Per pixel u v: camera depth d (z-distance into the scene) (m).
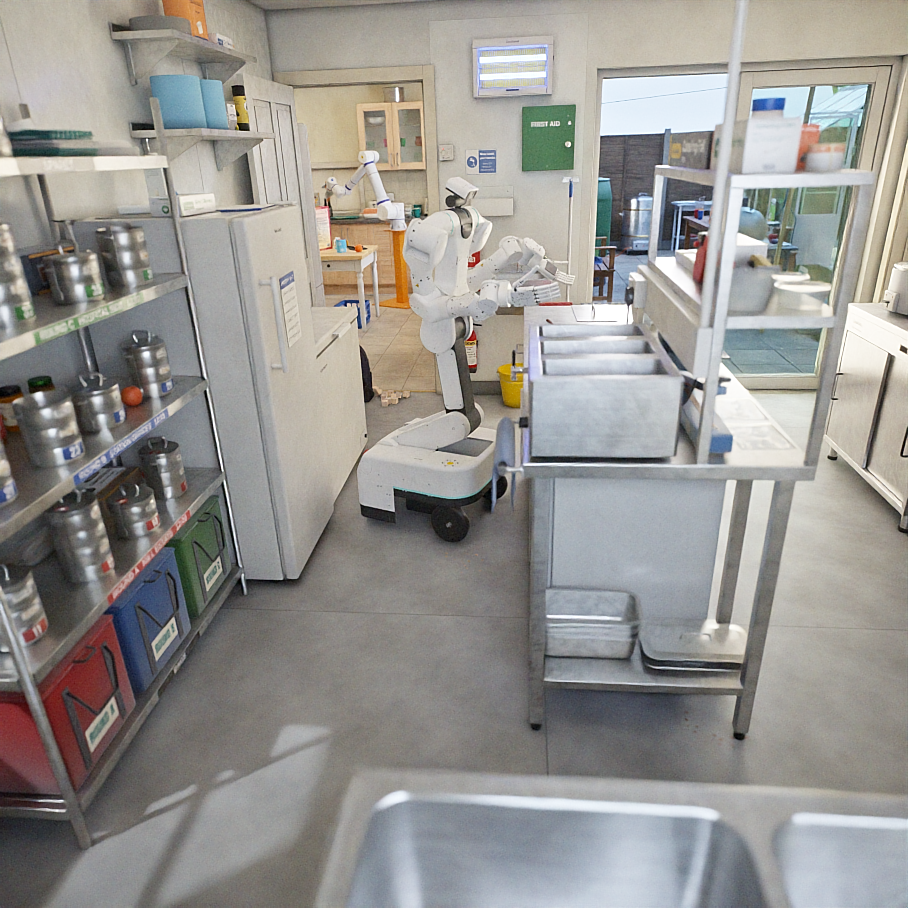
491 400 4.911
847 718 2.114
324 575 2.926
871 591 2.702
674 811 0.821
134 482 2.437
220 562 2.622
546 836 0.854
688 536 2.167
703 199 11.132
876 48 3.971
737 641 2.093
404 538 3.187
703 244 1.860
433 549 3.091
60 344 2.365
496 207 4.402
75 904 1.658
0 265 1.565
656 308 2.031
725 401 2.079
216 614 2.699
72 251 2.135
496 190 4.468
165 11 2.847
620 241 11.703
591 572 2.253
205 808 1.892
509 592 2.772
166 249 2.324
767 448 1.751
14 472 1.737
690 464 1.679
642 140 11.059
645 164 11.195
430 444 3.160
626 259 10.808
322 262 6.687
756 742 2.041
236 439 2.592
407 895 0.910
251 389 2.504
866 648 2.401
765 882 0.737
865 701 2.176
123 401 2.160
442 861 0.887
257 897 1.660
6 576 1.630
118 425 2.023
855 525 3.167
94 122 2.539
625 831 0.839
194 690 2.315
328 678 2.348
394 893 0.896
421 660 2.417
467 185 2.720
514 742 2.069
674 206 11.410
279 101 4.088
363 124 8.134
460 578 2.874
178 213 2.224
